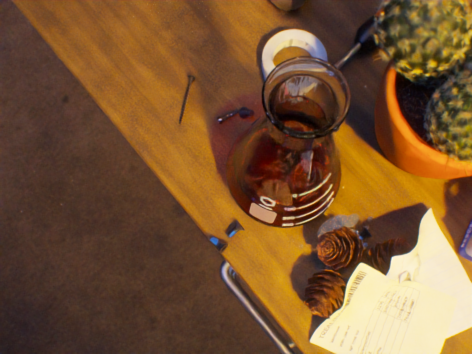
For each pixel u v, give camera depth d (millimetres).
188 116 447
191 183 433
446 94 296
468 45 306
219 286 1291
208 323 1269
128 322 1270
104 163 1371
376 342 400
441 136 293
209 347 1255
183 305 1280
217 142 441
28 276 1299
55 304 1282
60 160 1374
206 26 469
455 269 413
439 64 299
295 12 472
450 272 412
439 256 415
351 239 389
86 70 458
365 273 385
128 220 1333
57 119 1402
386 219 424
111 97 452
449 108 287
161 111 449
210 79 456
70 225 1330
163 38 466
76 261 1308
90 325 1269
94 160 1373
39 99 1417
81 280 1296
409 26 286
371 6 473
